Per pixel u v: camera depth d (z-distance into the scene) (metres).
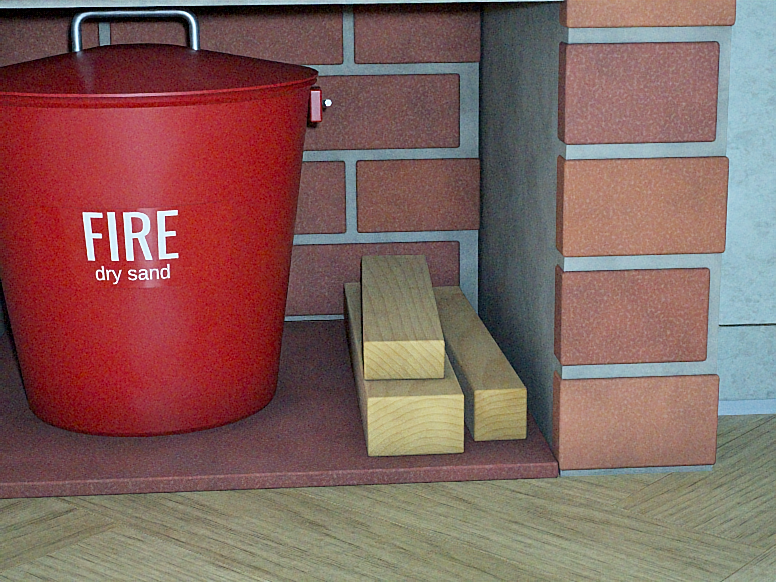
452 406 1.066
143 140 1.033
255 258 1.113
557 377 1.055
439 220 1.432
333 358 1.319
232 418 1.144
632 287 1.030
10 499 1.030
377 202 1.423
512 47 1.225
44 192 1.056
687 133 1.007
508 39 1.245
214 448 1.092
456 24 1.389
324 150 1.409
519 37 1.188
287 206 1.138
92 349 1.092
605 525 0.975
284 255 1.153
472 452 1.079
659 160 1.010
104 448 1.094
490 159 1.371
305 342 1.371
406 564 0.918
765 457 1.097
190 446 1.097
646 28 0.992
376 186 1.419
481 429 1.098
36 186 1.057
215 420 1.133
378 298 1.221
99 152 1.034
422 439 1.070
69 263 1.070
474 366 1.151
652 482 1.050
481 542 0.950
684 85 0.999
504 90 1.275
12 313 1.136
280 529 0.974
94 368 1.098
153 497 1.031
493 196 1.358
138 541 0.957
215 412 1.130
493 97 1.341
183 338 1.095
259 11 1.371
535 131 1.126
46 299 1.092
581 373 1.046
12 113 1.043
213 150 1.055
